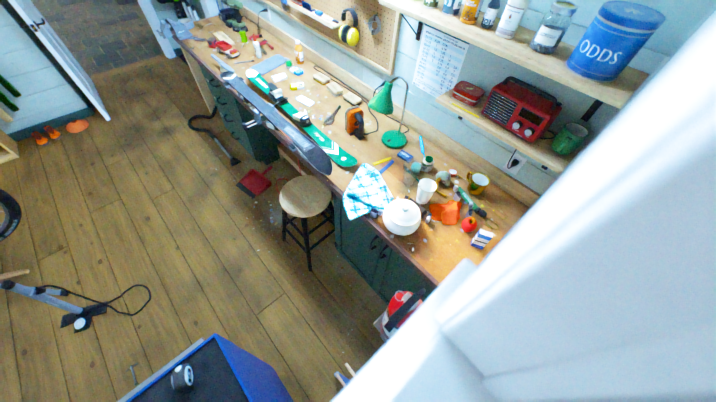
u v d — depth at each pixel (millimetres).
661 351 160
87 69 3618
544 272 209
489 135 1379
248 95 1653
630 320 177
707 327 143
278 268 2081
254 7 2472
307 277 2047
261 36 2395
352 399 356
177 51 3862
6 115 2562
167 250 2137
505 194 1440
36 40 2693
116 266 2047
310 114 1785
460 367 382
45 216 2279
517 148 1089
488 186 1469
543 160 1037
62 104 2856
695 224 129
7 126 2685
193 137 2909
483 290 292
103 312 1843
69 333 1772
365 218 1324
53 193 2419
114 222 2268
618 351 187
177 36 2324
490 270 264
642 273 157
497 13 981
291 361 1722
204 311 1881
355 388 363
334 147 1591
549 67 858
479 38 964
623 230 153
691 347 147
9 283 1410
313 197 1735
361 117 1565
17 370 1646
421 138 1645
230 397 844
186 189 2496
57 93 2781
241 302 1924
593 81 816
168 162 2685
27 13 2277
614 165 146
